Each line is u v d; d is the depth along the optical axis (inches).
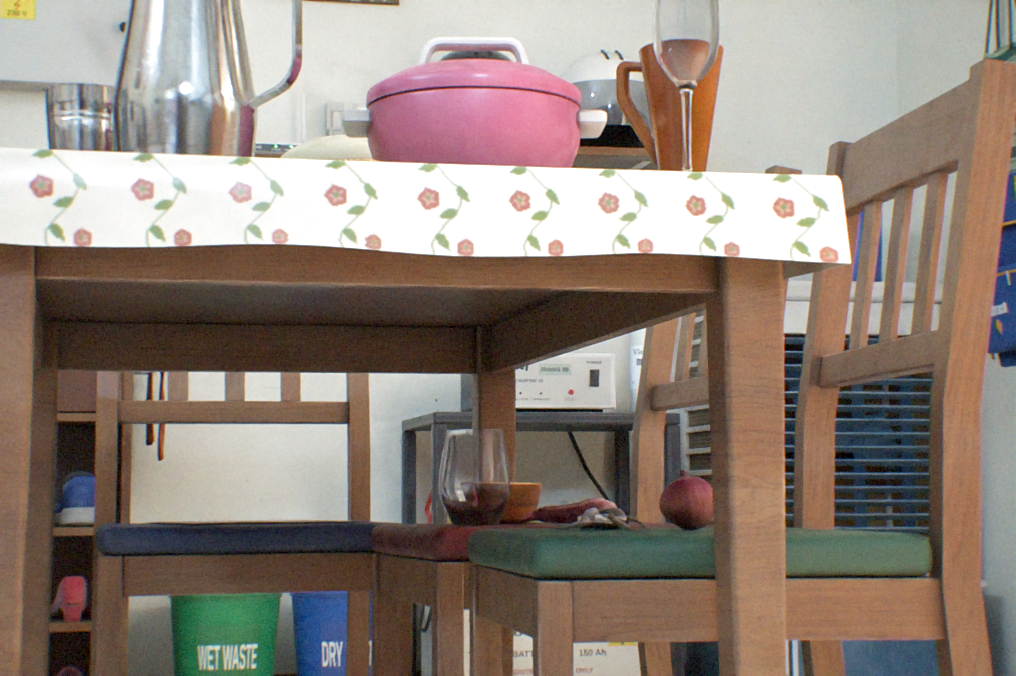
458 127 65.41
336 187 60.20
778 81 176.22
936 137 74.27
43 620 99.34
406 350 105.47
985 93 69.94
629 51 173.43
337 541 103.67
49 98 66.90
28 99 161.52
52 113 66.78
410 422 159.41
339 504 163.58
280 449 162.99
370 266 62.35
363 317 100.40
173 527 102.00
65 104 66.47
